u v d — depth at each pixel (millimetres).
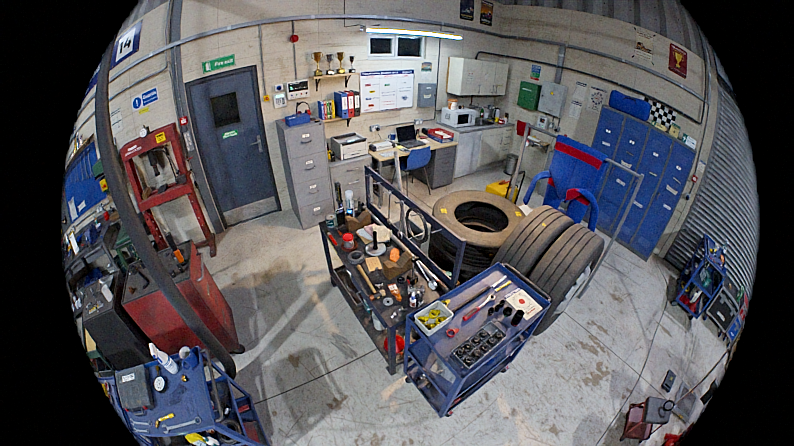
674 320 2098
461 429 1553
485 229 3332
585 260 1636
